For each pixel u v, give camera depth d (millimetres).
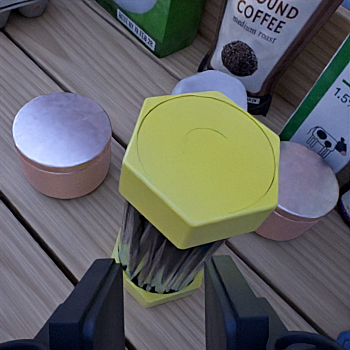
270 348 52
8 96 353
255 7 316
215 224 141
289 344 56
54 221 291
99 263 89
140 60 422
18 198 296
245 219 149
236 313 59
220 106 176
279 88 429
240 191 149
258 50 339
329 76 282
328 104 293
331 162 317
